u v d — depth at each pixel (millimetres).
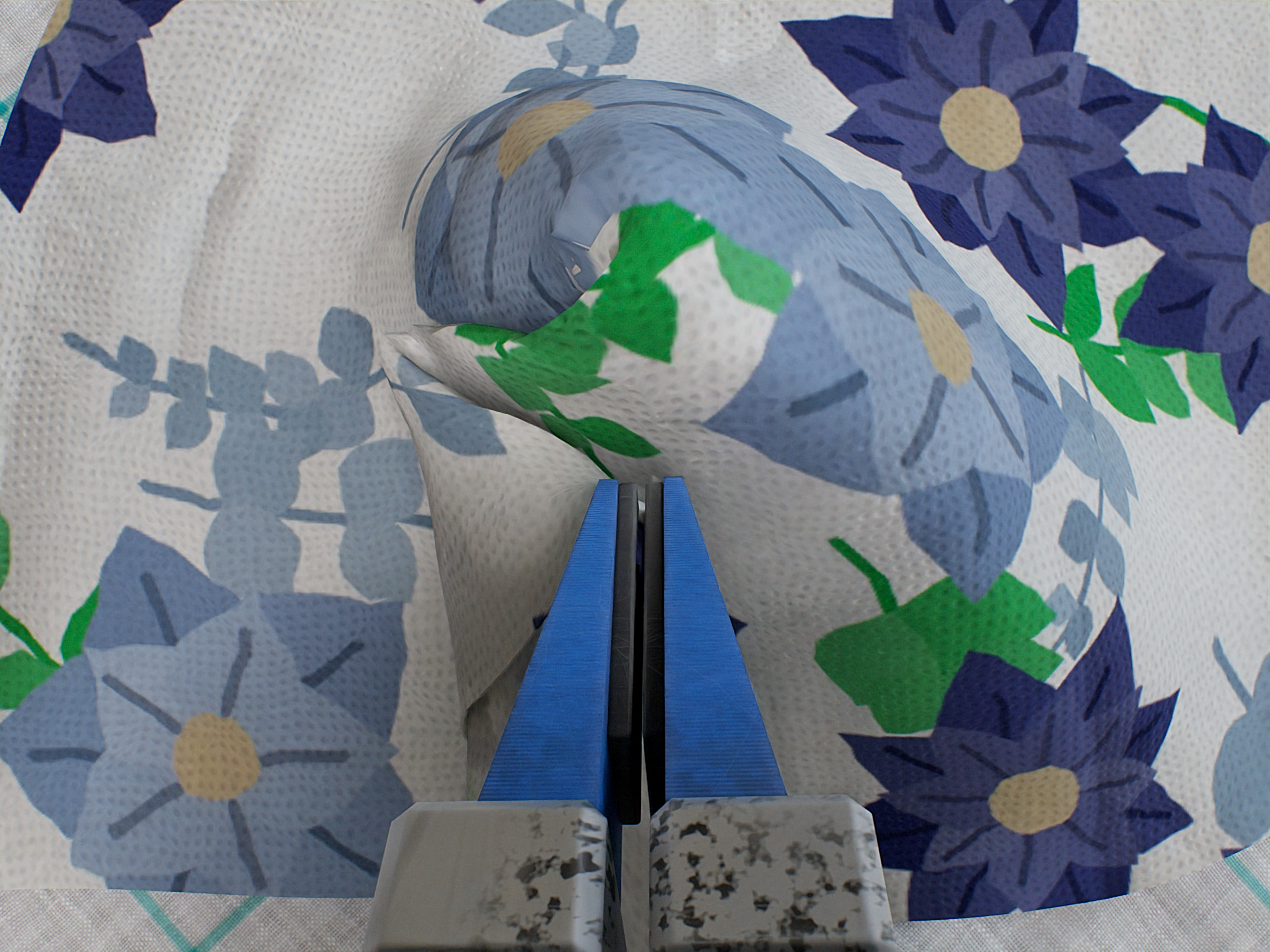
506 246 118
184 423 168
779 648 139
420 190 147
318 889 160
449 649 164
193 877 160
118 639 164
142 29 173
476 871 59
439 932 56
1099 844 156
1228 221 174
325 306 169
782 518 118
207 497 167
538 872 59
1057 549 131
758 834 60
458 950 56
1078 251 173
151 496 167
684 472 117
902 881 158
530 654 124
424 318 146
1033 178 174
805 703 145
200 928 160
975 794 150
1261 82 177
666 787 67
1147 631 146
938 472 116
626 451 117
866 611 127
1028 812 152
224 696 163
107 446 168
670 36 175
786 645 138
